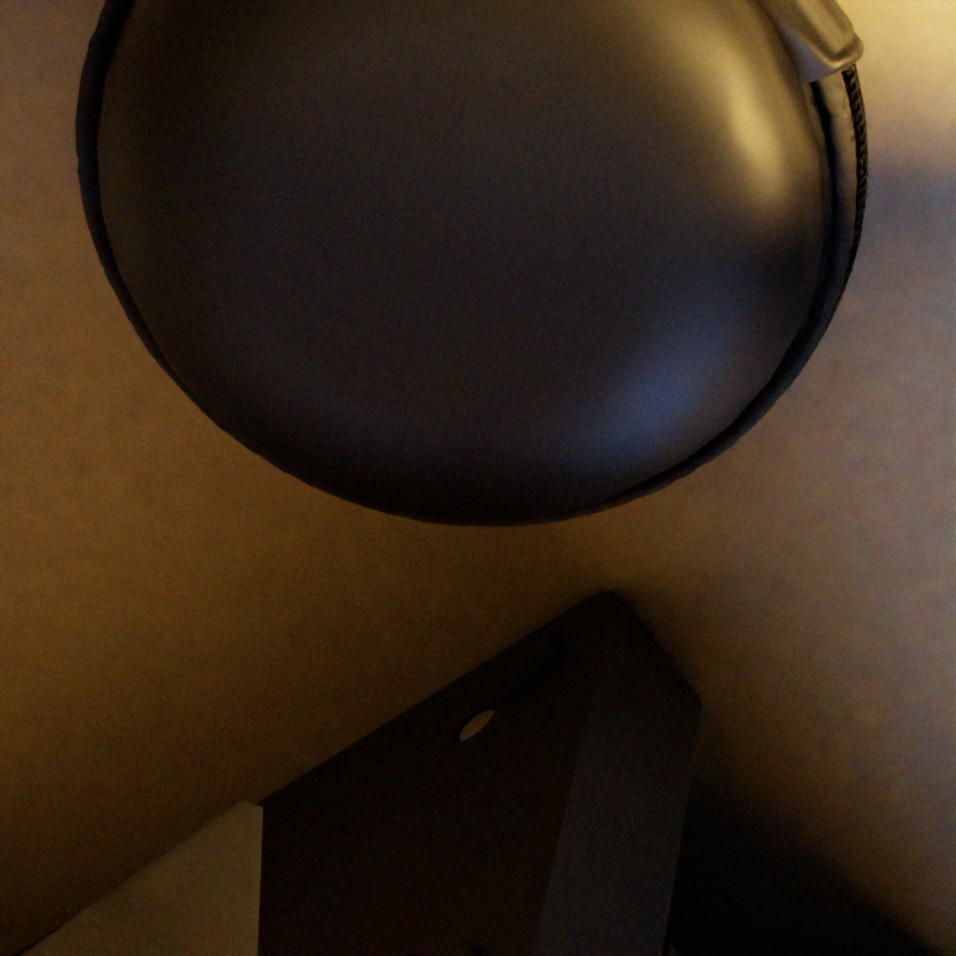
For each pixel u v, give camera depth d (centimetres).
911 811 31.8
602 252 25.2
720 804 32.2
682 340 25.6
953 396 29.3
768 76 24.8
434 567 31.2
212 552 31.6
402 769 30.6
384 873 28.4
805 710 31.4
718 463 30.1
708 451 27.4
